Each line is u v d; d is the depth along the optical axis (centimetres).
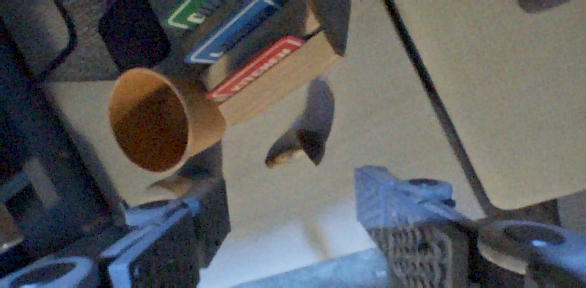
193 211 9.4
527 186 21.8
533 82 20.1
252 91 24.0
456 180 23.3
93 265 5.4
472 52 20.9
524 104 20.6
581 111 19.7
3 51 35.4
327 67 23.8
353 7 22.8
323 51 21.3
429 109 22.8
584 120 19.7
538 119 20.6
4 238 27.6
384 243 9.7
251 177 29.9
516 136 21.3
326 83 25.0
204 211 9.8
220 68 24.5
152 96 28.6
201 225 9.5
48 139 35.6
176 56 29.4
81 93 35.3
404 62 22.5
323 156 24.8
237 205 31.4
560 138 20.4
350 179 26.3
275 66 22.8
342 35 23.6
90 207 36.4
